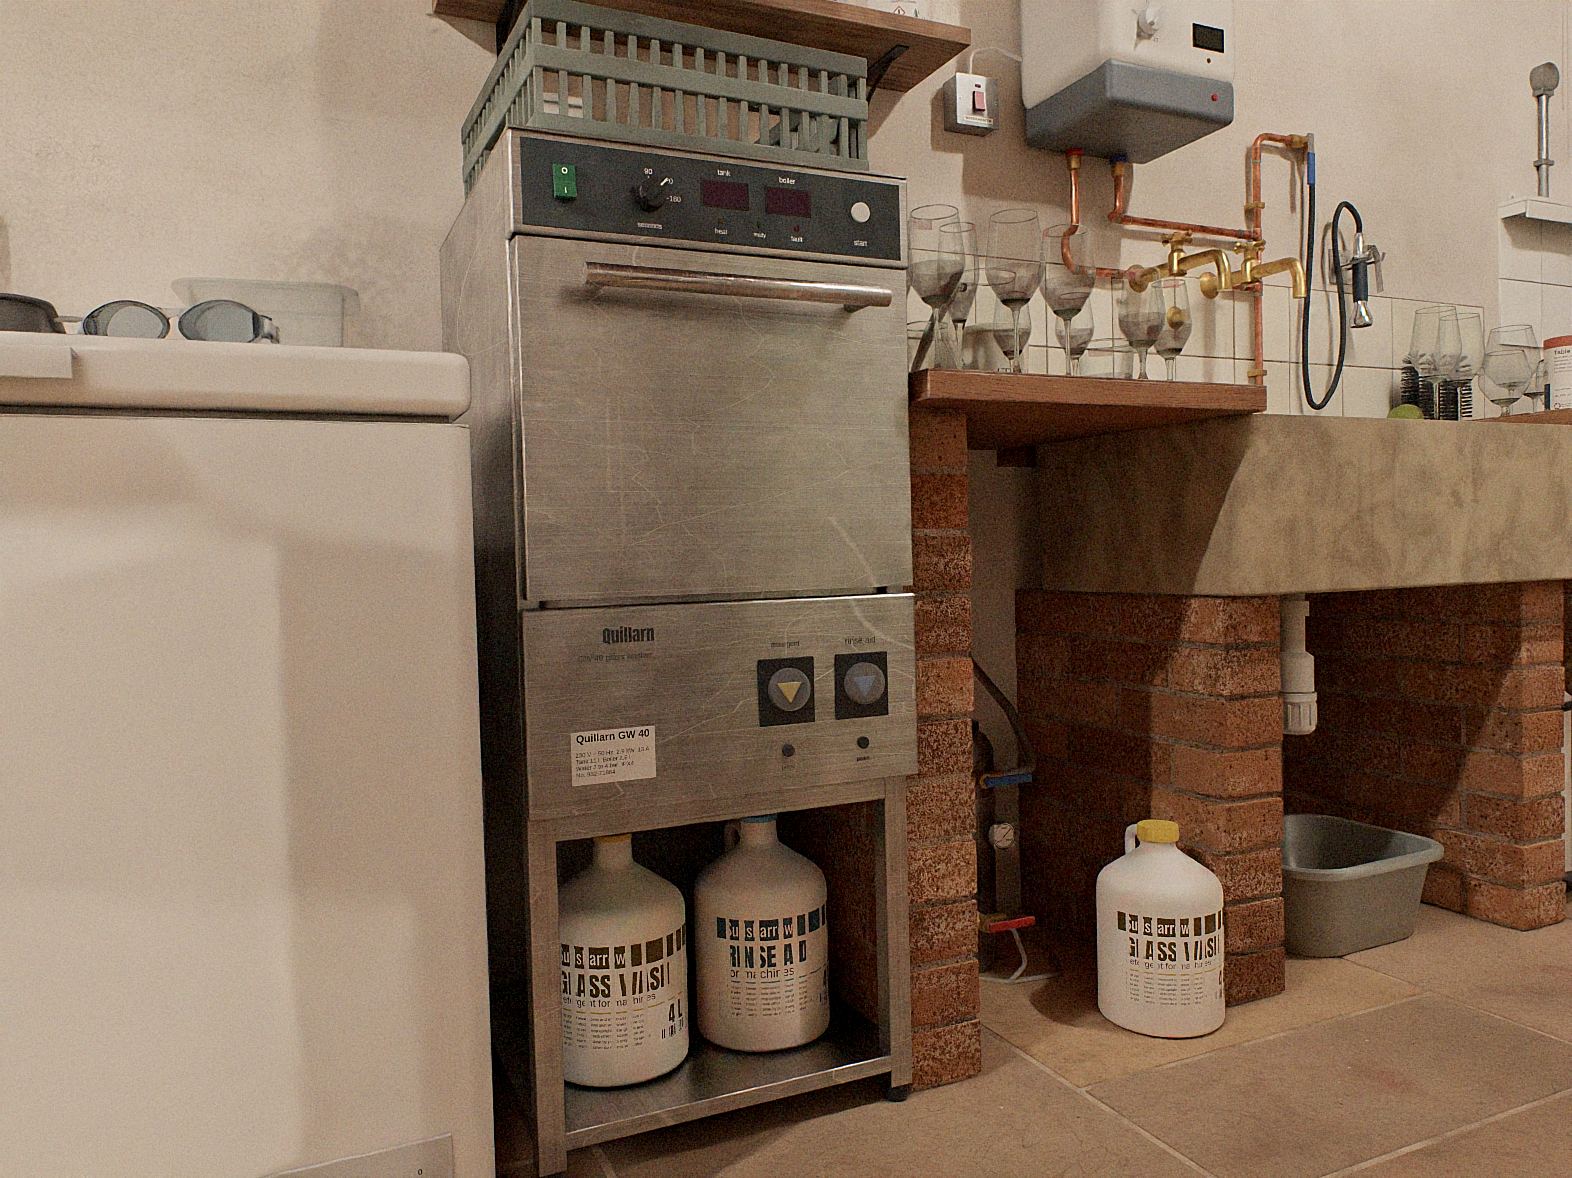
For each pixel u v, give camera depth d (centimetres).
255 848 91.9
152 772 88.8
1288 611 192.6
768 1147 126.5
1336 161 235.3
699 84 123.8
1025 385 134.8
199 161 148.0
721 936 137.0
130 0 144.4
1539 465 178.9
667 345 118.7
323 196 154.3
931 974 138.4
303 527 93.0
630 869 134.1
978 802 174.8
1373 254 228.9
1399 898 183.6
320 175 154.1
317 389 92.9
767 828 141.8
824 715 127.6
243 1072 91.9
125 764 88.0
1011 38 200.9
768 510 123.9
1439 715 200.2
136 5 144.7
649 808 122.0
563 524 114.4
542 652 114.2
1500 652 189.5
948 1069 139.8
